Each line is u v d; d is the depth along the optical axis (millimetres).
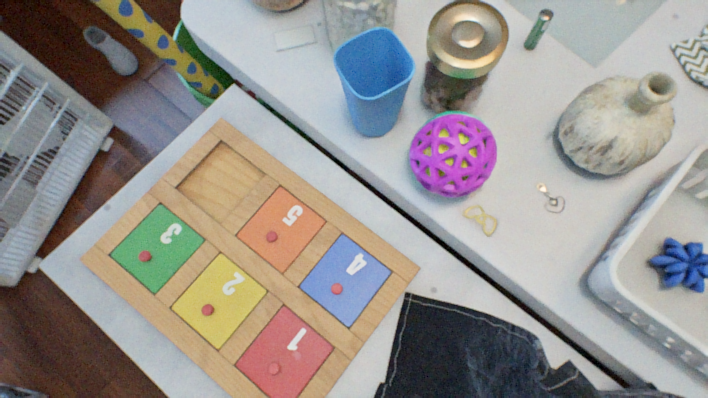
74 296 475
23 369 1133
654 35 496
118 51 1344
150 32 705
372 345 450
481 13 391
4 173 1040
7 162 1038
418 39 507
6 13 1447
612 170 416
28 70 1029
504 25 386
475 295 461
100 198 1258
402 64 406
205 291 463
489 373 398
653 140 388
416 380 435
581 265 427
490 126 473
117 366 1126
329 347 442
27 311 1174
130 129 1318
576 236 435
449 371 436
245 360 442
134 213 490
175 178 501
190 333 451
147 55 1389
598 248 431
